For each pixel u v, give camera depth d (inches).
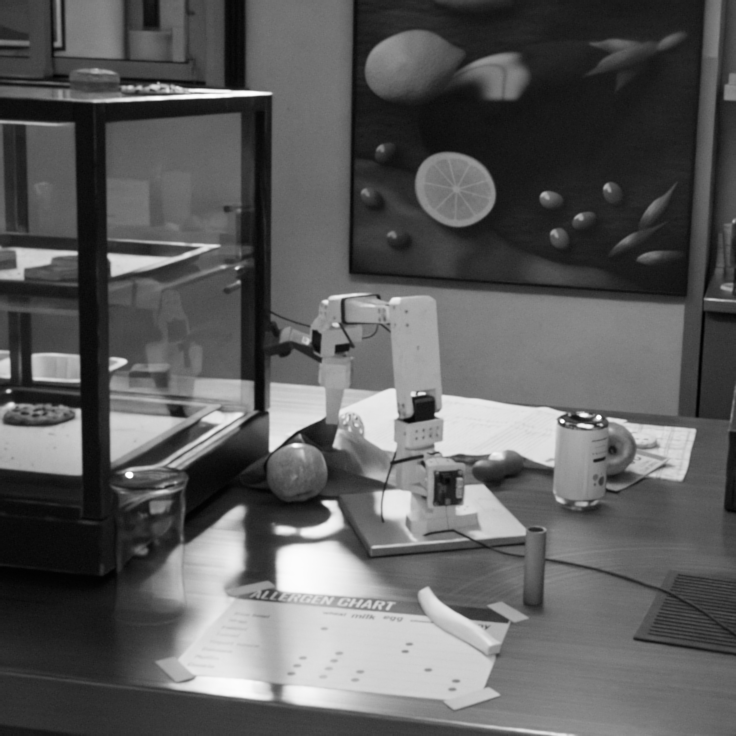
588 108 136.57
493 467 68.93
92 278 51.73
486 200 139.84
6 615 51.06
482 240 140.63
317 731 45.13
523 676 47.89
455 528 61.15
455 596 54.72
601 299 140.60
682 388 140.81
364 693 46.10
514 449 74.99
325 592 54.54
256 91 142.61
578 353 141.97
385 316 62.74
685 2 133.30
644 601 55.06
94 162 50.92
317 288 145.28
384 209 141.71
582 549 60.62
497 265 140.83
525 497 67.47
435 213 140.92
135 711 46.09
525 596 54.21
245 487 67.11
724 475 72.56
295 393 85.86
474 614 52.93
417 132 139.76
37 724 46.78
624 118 136.17
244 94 64.84
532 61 136.65
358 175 141.53
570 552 60.18
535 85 137.01
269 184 68.58
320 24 140.30
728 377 130.88
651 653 50.22
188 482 61.35
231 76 141.99
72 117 50.76
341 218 143.52
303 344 67.20
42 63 147.16
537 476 70.95
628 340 140.89
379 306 63.19
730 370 130.74
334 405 67.97
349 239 142.64
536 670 48.41
